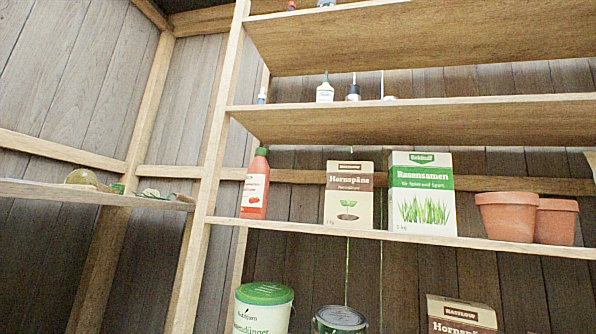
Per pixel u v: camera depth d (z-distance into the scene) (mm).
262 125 857
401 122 740
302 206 1009
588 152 698
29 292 870
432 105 625
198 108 1272
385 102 651
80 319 947
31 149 839
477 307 615
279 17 818
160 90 1346
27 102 849
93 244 1022
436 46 888
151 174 1183
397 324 827
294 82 1181
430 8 738
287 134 927
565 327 731
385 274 875
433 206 681
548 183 808
